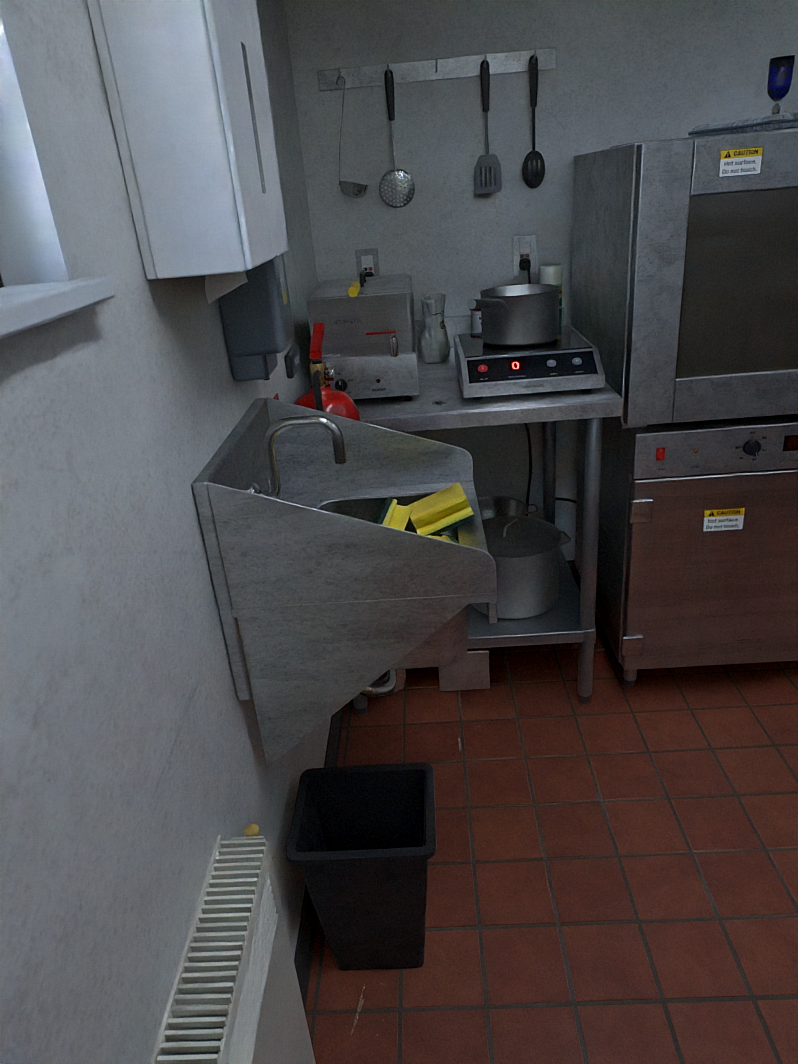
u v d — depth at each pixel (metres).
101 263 0.725
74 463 0.643
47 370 0.607
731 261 1.630
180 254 0.825
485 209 2.183
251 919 0.867
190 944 0.831
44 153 0.626
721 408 1.697
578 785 1.817
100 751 0.656
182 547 0.903
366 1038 1.313
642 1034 1.282
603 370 1.707
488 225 2.202
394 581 0.999
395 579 0.998
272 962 0.950
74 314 0.661
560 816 1.734
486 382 1.714
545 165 2.130
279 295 1.133
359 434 1.354
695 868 1.576
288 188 1.851
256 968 0.882
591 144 2.105
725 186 1.500
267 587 1.007
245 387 1.273
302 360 1.892
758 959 1.385
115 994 0.654
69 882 0.589
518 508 2.439
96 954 0.625
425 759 1.943
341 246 2.234
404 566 0.989
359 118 2.088
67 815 0.592
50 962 0.554
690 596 1.927
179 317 0.948
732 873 1.557
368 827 1.463
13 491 0.546
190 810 0.871
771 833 1.641
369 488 1.399
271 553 0.984
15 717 0.530
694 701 2.066
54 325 0.624
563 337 1.881
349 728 2.083
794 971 1.360
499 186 2.116
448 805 1.792
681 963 1.391
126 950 0.681
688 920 1.470
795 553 1.869
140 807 0.732
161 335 0.878
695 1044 1.261
